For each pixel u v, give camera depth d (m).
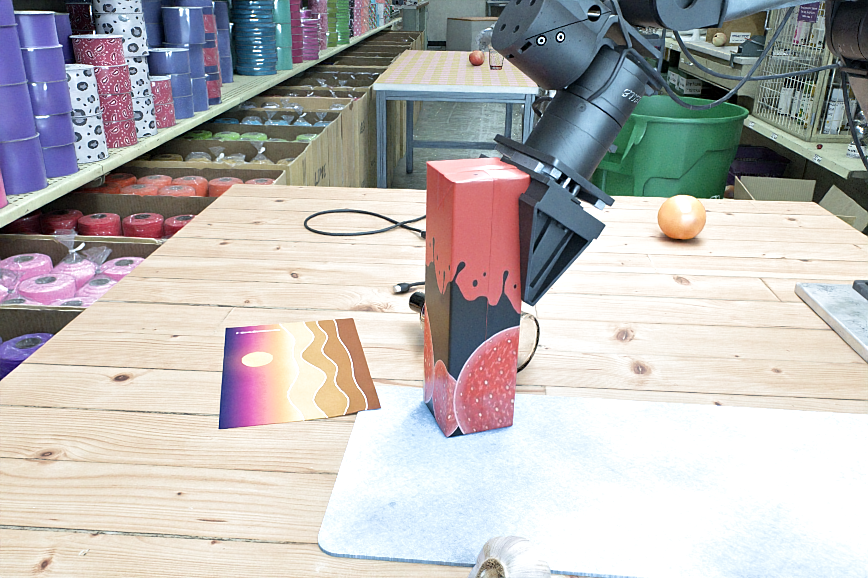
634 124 2.802
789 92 3.636
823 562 0.509
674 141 2.763
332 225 1.195
